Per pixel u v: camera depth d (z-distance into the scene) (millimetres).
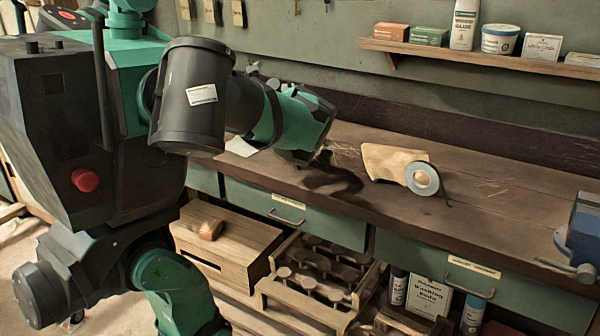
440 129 1444
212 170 1442
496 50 1148
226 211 1995
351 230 1216
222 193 1486
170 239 907
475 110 1359
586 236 840
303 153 788
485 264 1026
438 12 1275
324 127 782
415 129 1494
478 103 1345
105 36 738
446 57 1210
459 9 1175
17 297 778
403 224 1090
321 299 1737
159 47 679
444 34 1235
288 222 1287
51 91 588
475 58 1169
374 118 1564
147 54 658
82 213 679
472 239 1017
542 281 949
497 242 1006
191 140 560
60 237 785
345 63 1517
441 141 1461
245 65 1796
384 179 1254
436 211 1115
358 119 1603
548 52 1110
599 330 957
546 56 1116
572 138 1235
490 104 1326
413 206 1137
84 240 755
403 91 1464
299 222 1287
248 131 661
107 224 792
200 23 1806
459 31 1199
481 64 1168
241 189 1403
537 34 1118
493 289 1038
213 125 581
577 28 1106
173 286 894
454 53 1194
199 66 576
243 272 1704
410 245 1124
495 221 1073
